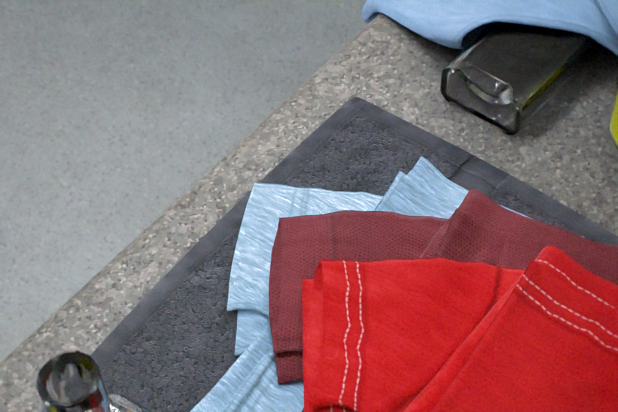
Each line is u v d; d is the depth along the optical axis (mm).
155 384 484
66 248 1698
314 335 473
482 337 460
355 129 567
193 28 1973
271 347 481
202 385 483
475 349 457
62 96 1883
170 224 540
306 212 531
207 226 539
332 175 550
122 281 521
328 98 586
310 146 561
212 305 507
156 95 1880
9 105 1874
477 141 567
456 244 498
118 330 500
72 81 1904
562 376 452
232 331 499
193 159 1796
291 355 476
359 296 481
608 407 445
